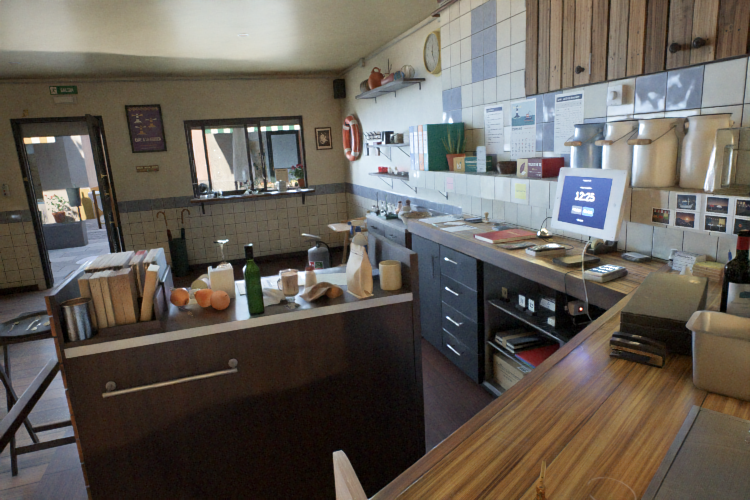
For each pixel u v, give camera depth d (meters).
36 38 3.938
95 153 5.385
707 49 1.690
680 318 1.260
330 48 5.068
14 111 5.790
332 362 1.995
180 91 6.314
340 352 1.998
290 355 1.931
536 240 2.745
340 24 4.089
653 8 1.871
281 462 2.006
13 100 5.766
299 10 3.598
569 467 0.874
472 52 3.168
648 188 1.679
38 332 2.392
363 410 2.084
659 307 1.345
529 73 2.625
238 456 1.941
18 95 5.773
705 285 1.507
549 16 2.425
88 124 5.310
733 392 1.051
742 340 1.003
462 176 2.888
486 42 3.000
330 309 1.933
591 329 1.473
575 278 2.015
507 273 2.903
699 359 1.079
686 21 1.751
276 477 2.012
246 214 6.874
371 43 4.943
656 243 2.179
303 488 2.062
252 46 4.739
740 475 0.825
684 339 1.253
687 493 0.792
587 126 1.951
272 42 4.617
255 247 7.001
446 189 3.111
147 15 3.489
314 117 6.921
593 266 2.151
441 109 4.010
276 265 6.779
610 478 0.840
